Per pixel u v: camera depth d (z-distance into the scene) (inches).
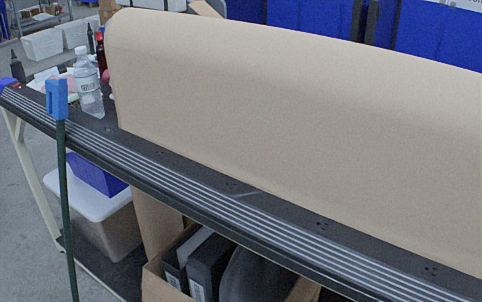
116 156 30.62
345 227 22.28
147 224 51.45
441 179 18.64
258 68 22.80
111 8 163.93
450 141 17.41
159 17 28.18
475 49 97.21
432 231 20.43
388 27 101.33
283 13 130.77
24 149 51.87
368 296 19.89
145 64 28.83
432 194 19.38
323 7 120.70
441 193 19.00
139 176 28.98
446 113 17.19
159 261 44.96
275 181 26.38
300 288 34.86
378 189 21.47
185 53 25.86
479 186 17.40
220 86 25.16
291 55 21.79
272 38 22.90
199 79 26.03
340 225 22.44
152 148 30.09
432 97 17.60
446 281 18.26
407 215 21.03
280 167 25.46
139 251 60.21
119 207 52.28
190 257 41.34
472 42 96.86
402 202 20.84
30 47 158.69
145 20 28.57
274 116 23.63
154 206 49.34
